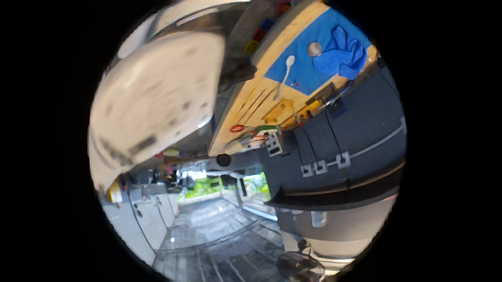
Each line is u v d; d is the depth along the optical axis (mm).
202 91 66
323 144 576
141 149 51
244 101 304
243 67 99
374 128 237
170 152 1492
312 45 122
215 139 537
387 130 143
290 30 95
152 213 4650
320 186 590
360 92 275
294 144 716
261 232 4948
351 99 348
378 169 201
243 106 328
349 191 354
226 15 312
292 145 699
